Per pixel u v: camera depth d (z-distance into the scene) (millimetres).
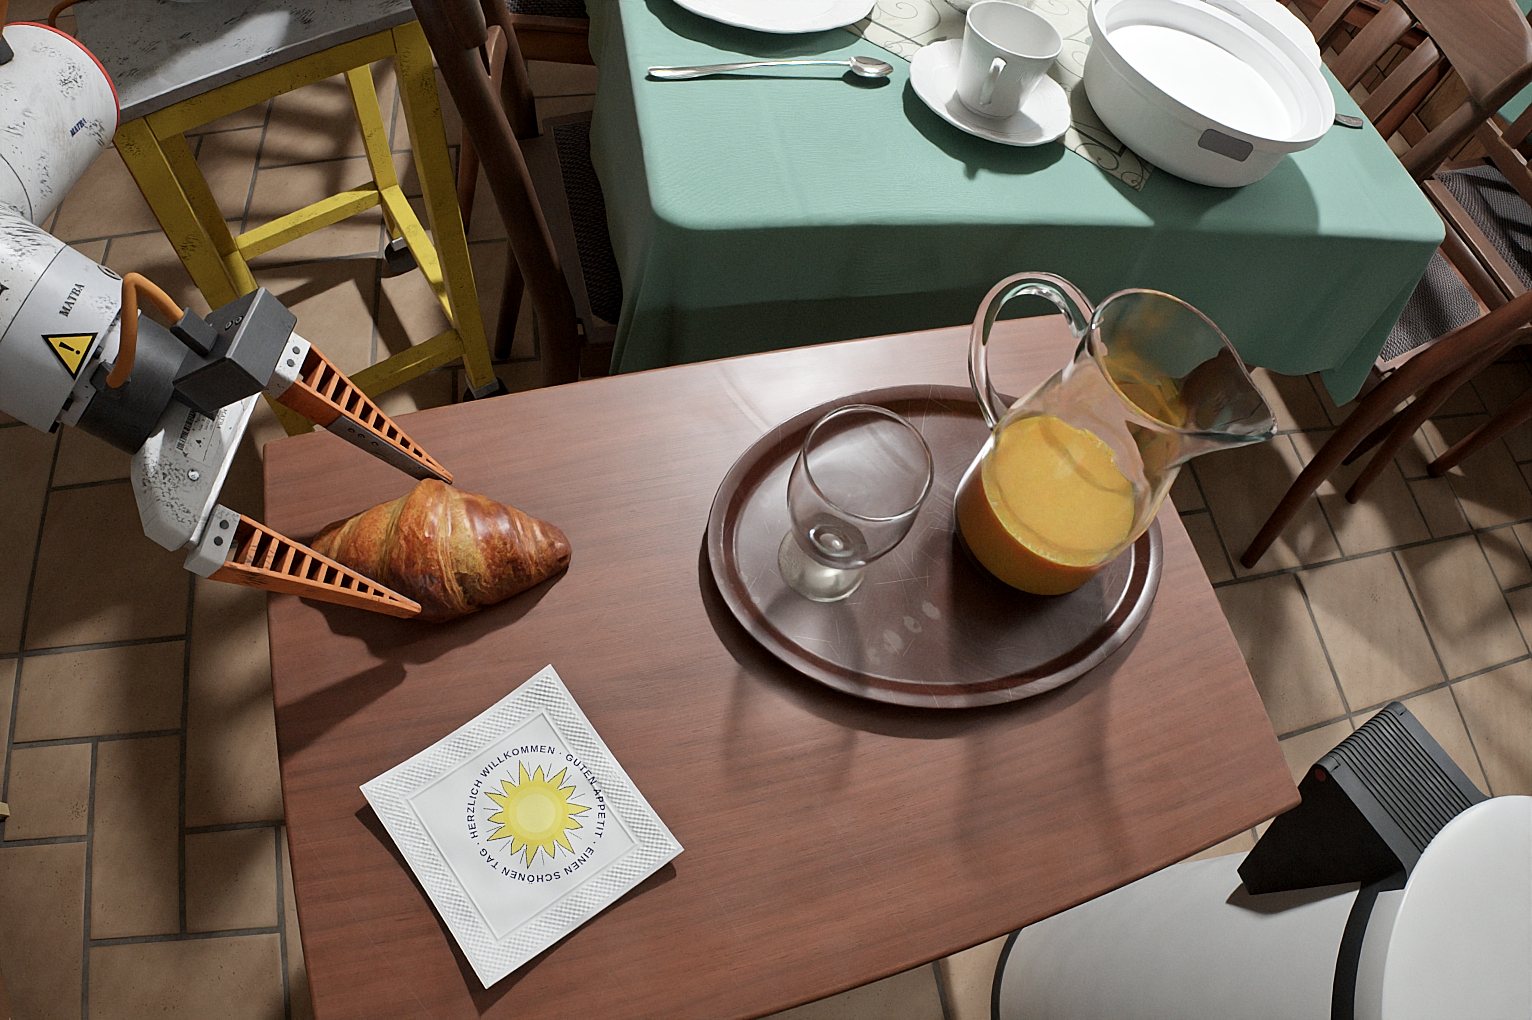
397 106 1639
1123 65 612
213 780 1031
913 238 619
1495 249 1241
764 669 492
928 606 519
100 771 1006
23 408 305
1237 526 1445
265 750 1061
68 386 306
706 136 616
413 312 1408
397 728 447
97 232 1403
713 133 618
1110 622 528
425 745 445
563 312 818
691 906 428
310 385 424
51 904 919
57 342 298
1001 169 646
